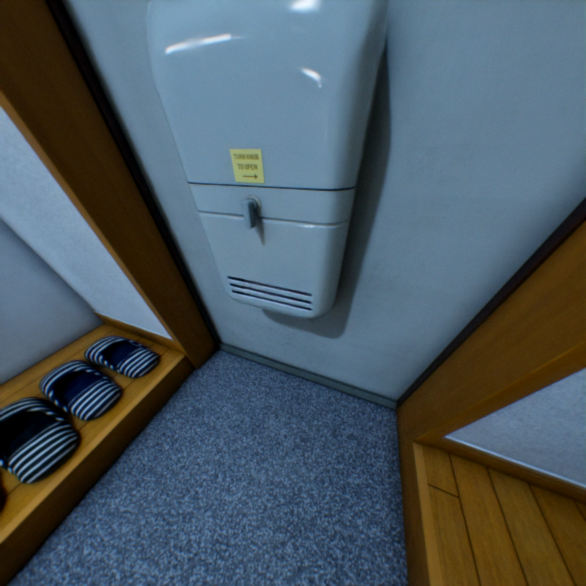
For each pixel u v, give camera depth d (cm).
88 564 36.2
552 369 20.9
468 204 24.2
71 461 41.5
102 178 33.4
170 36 16.8
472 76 18.2
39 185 34.5
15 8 22.8
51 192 34.6
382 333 43.4
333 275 28.2
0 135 29.8
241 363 71.8
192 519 40.8
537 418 27.9
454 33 17.1
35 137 26.1
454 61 18.0
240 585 34.5
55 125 27.4
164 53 17.6
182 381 65.3
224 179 23.0
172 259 49.7
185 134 21.3
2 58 22.7
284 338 59.1
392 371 50.8
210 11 15.2
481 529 34.0
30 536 36.2
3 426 45.2
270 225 24.7
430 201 25.3
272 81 16.1
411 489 40.5
